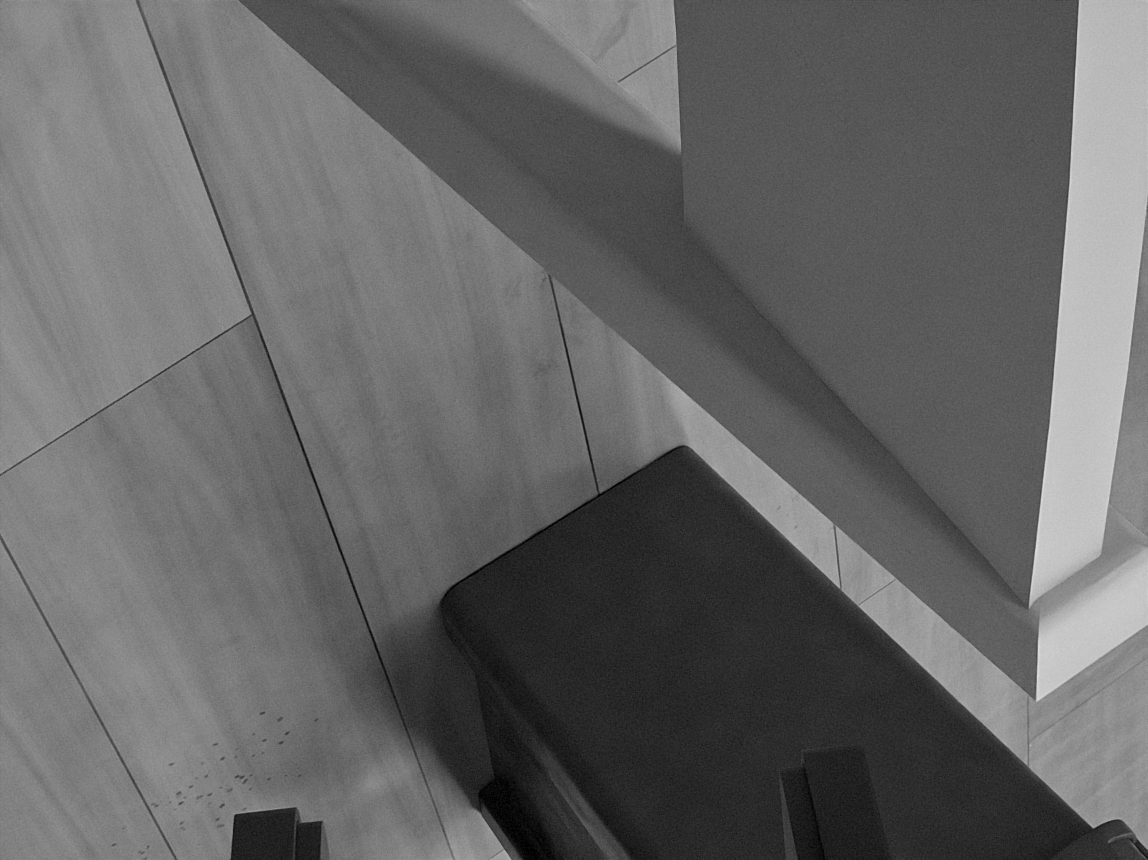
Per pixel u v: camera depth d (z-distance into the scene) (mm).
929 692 2128
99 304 1773
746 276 543
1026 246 448
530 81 573
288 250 1839
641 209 559
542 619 2186
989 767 2093
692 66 515
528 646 2175
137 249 1759
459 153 576
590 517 2229
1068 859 2033
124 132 1686
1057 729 3066
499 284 1989
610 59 1893
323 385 1953
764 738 2120
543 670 2164
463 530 2168
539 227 569
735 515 2220
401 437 2044
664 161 563
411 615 2206
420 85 577
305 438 1981
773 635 2163
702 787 2103
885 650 2149
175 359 1848
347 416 1991
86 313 1771
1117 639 535
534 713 2151
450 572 2196
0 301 1722
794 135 496
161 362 1842
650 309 553
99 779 2116
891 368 512
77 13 1603
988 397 488
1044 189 434
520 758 2319
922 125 455
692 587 2190
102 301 1772
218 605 2054
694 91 520
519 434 2125
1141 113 425
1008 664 532
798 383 540
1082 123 418
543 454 2160
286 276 1855
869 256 497
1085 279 449
